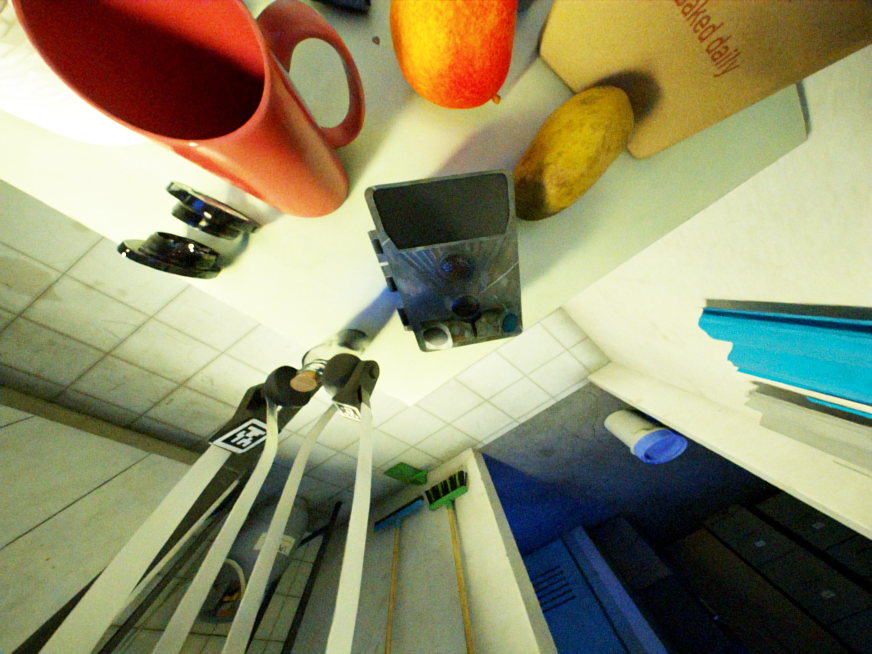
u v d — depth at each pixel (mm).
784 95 190
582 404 1322
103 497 774
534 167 136
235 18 84
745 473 1896
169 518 76
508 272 138
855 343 292
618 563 1657
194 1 82
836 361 345
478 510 992
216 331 890
